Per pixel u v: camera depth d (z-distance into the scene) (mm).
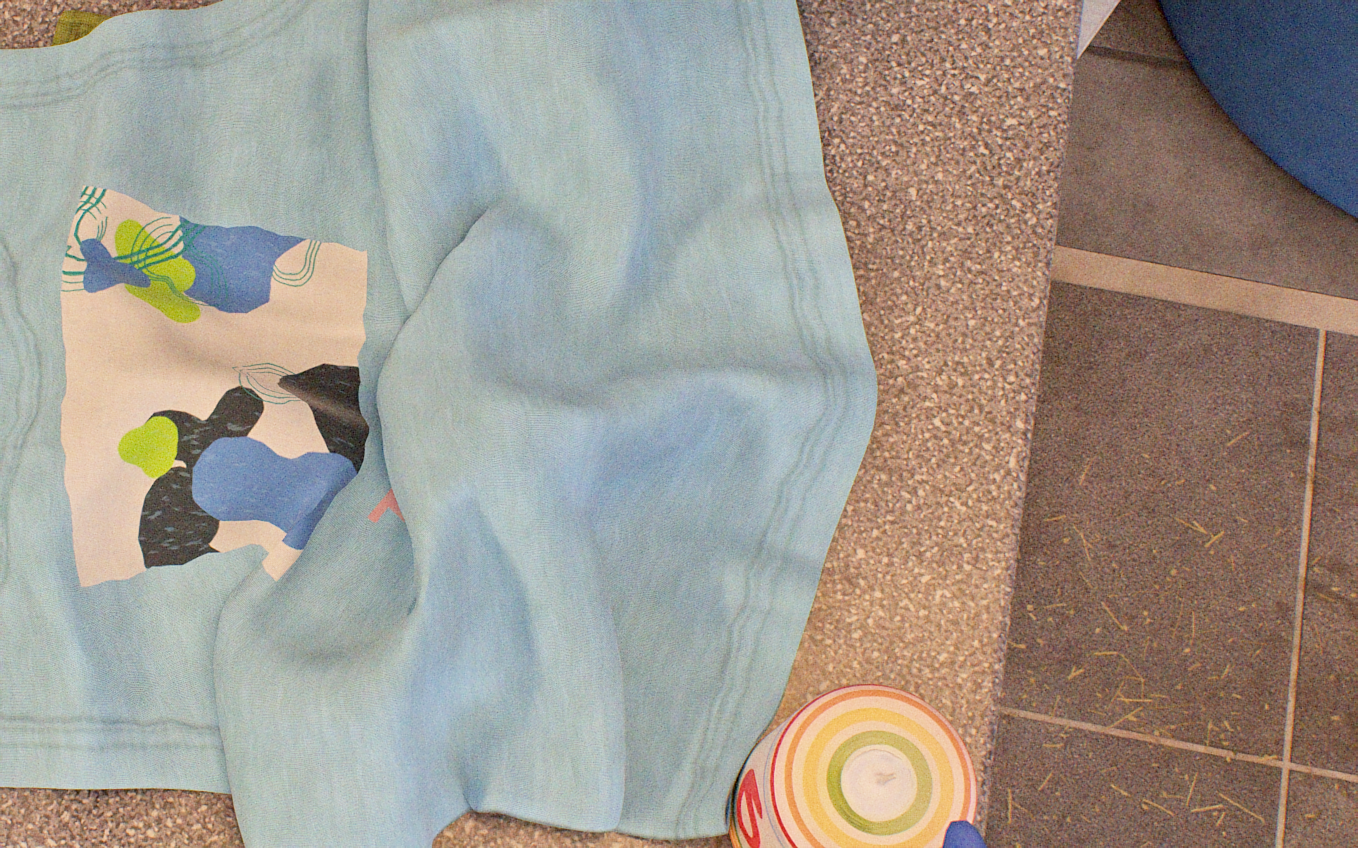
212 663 652
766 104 698
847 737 575
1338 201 1629
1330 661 1562
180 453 649
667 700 649
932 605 659
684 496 664
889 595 660
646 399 638
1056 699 1555
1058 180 695
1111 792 1538
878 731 576
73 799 644
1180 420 1609
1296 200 1654
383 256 676
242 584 641
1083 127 1669
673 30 704
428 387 631
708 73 701
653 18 702
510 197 682
